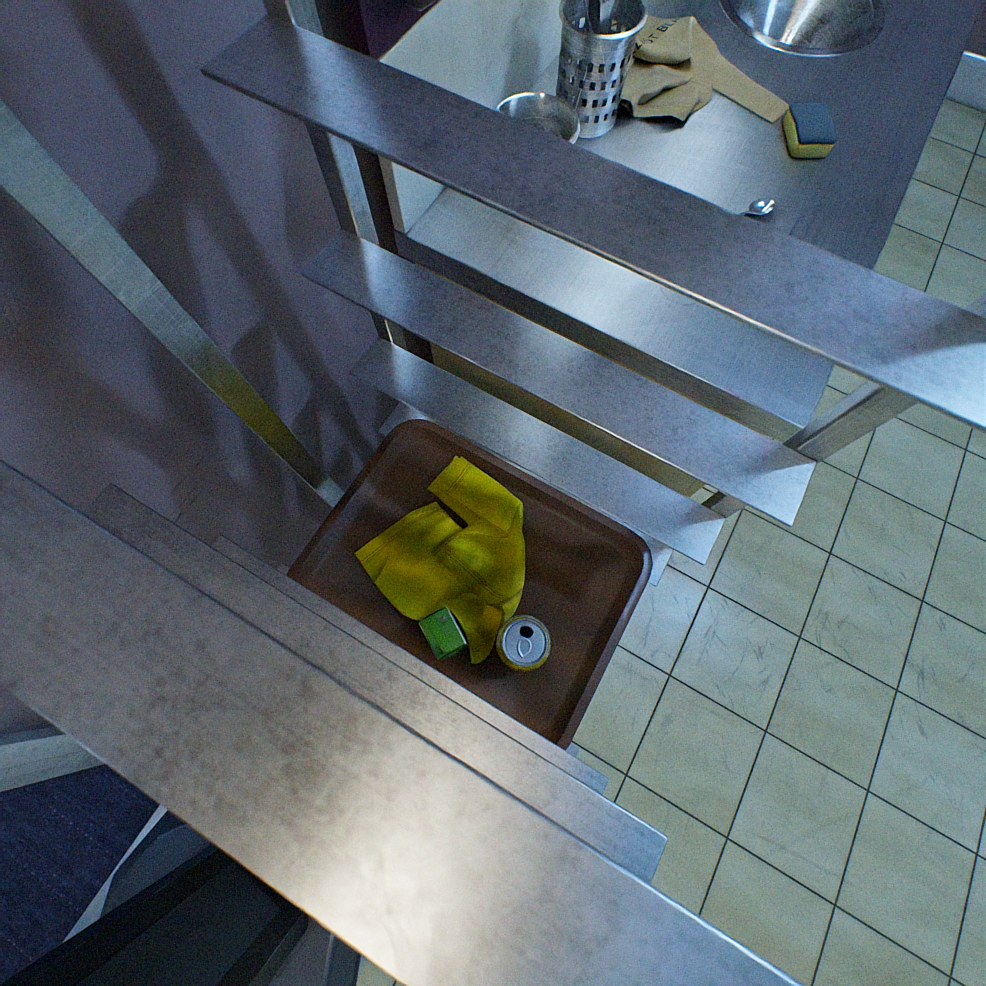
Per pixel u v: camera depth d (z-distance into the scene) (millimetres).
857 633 1434
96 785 1268
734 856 1247
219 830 170
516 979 159
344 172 412
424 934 162
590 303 640
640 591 673
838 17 905
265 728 181
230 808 172
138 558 200
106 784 1269
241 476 683
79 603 194
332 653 346
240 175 461
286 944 862
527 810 174
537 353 431
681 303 643
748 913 1209
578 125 616
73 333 400
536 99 638
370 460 727
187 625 192
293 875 166
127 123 362
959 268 1888
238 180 462
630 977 160
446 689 494
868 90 788
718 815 1276
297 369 676
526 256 663
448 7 531
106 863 1214
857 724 1354
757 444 407
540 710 638
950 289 1854
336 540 703
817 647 1419
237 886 883
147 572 198
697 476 396
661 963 161
